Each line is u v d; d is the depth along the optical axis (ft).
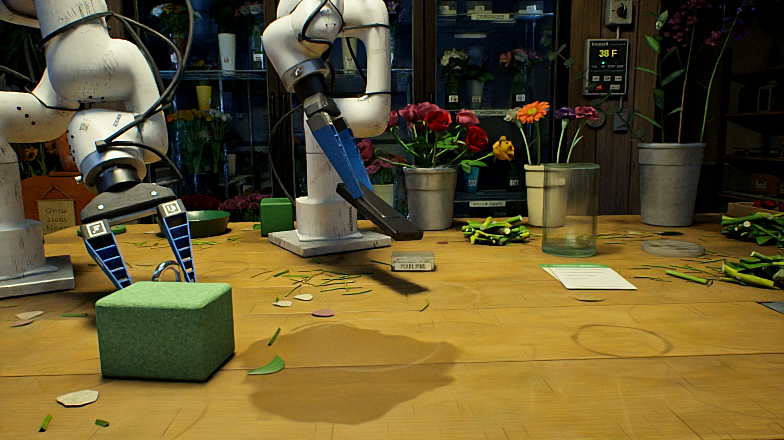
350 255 3.457
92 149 2.286
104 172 2.284
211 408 1.540
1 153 2.700
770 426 1.411
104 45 2.371
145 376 1.716
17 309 2.450
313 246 3.426
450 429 1.415
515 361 1.841
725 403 1.532
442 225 4.292
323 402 1.566
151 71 2.510
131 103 2.510
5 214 2.733
